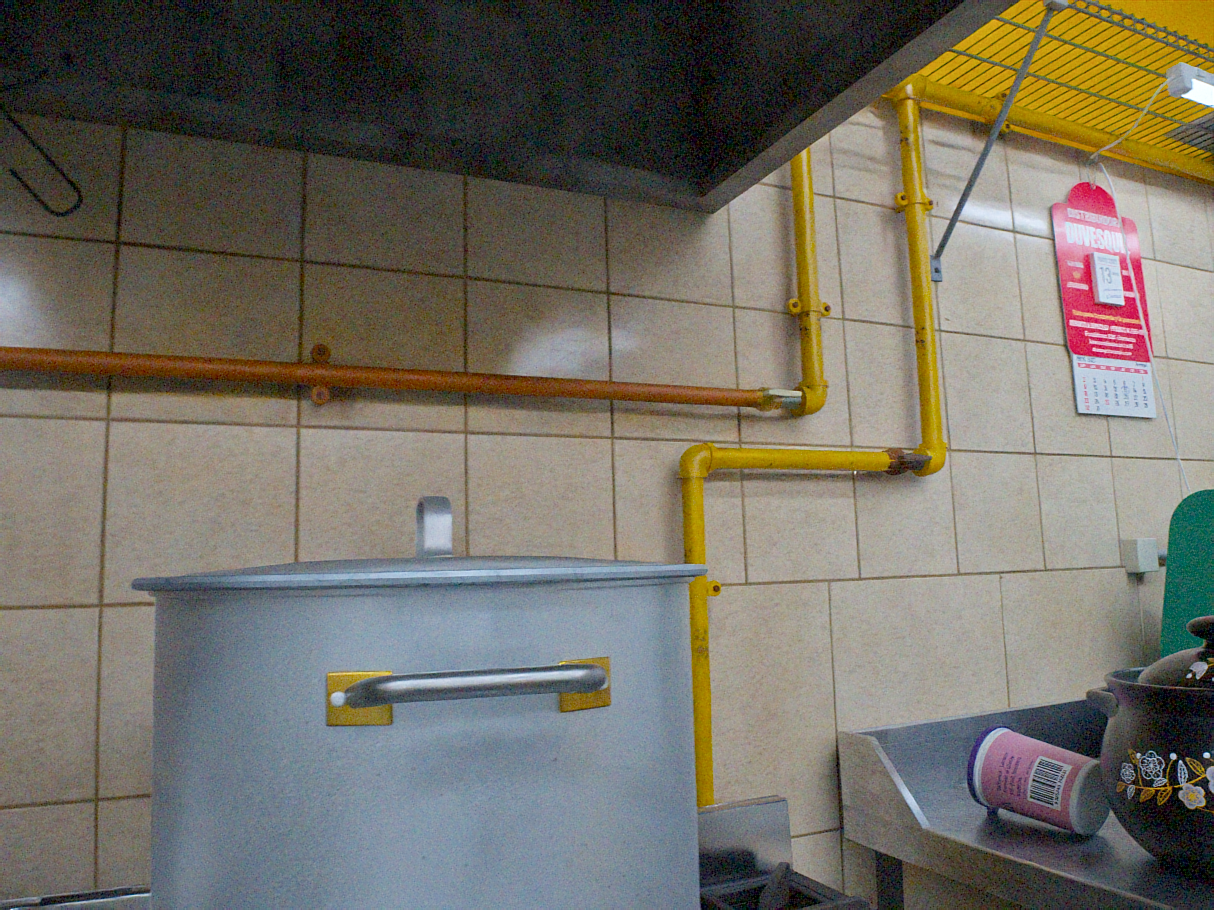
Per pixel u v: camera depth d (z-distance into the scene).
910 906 1.297
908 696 1.344
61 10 0.978
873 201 1.444
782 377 1.323
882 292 1.426
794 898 0.927
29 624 0.897
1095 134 1.624
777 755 1.237
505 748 0.409
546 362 1.172
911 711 1.343
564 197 1.214
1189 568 1.391
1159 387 1.633
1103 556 1.562
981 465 1.467
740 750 1.215
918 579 1.381
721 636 1.226
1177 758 0.841
